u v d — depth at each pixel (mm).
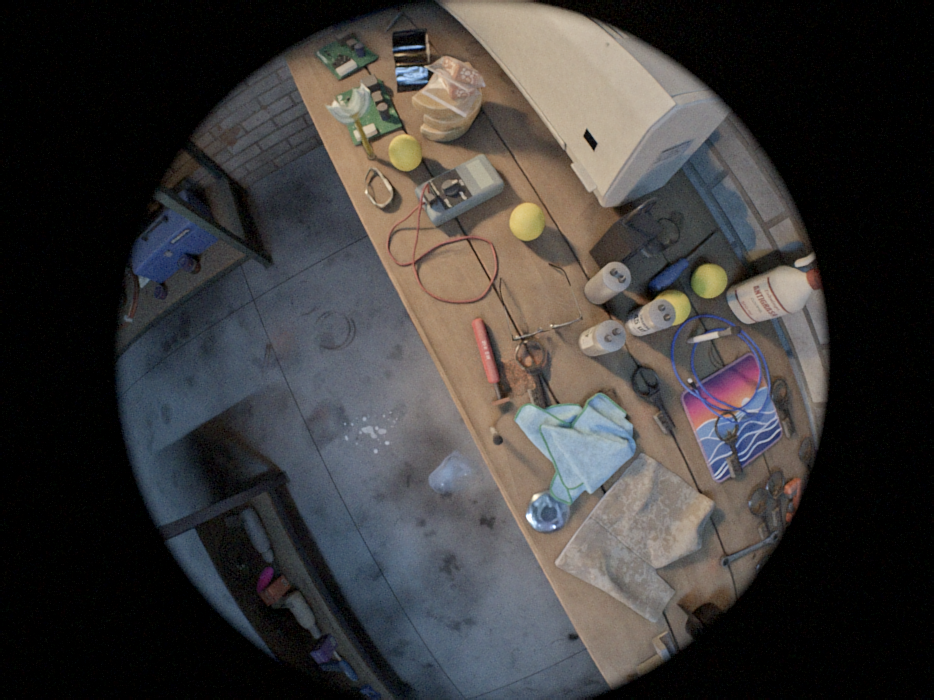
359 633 1352
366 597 1371
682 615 525
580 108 436
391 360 1478
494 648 1346
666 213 602
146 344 1488
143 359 1480
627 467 555
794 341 563
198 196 1380
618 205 589
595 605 530
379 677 1185
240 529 1229
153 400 1458
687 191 608
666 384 569
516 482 553
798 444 556
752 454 551
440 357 575
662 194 606
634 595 517
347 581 1378
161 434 1441
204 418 1451
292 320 1497
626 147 401
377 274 1517
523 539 1399
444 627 1357
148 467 1422
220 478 1422
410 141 551
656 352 575
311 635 1184
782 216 468
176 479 1419
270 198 1561
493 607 1367
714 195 597
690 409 560
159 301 1328
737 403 561
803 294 423
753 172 481
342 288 1511
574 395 568
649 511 544
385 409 1456
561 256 593
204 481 1420
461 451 1438
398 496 1418
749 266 600
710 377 566
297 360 1478
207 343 1487
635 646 520
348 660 1173
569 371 572
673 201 605
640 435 561
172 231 1152
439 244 591
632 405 566
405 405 1458
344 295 1508
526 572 1384
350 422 1450
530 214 532
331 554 1391
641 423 563
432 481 1425
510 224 563
